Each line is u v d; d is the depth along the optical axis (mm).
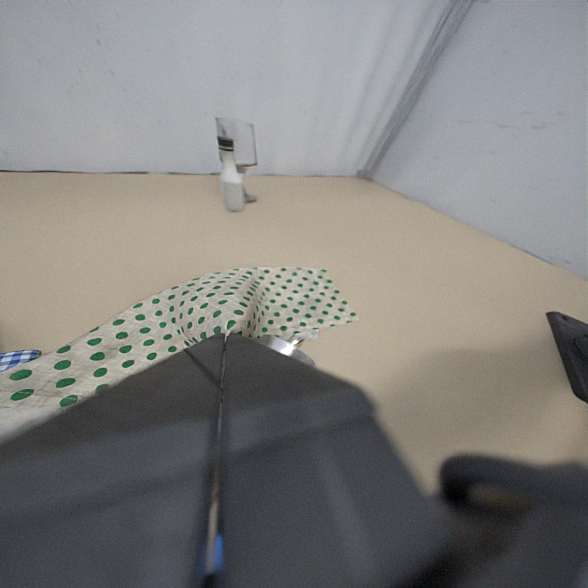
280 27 298
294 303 210
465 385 180
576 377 202
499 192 438
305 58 337
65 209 260
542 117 348
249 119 382
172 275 212
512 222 442
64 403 118
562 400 187
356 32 339
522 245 451
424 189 558
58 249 209
